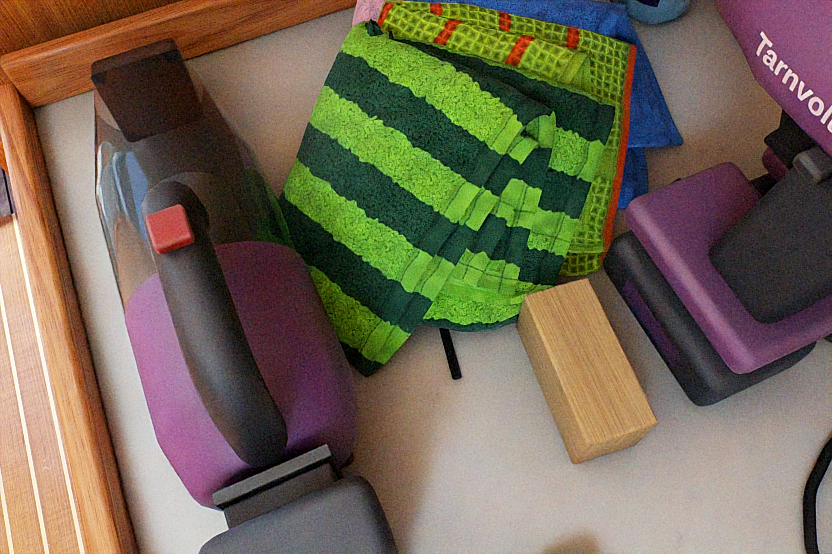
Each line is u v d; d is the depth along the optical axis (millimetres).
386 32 419
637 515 377
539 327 383
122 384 417
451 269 407
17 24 500
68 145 504
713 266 362
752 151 492
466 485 386
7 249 1516
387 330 412
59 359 402
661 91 520
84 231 469
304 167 430
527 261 423
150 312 333
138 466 394
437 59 399
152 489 388
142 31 503
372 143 409
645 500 381
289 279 349
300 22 556
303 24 559
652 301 400
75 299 442
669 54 537
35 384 1368
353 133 413
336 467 317
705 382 378
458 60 414
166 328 325
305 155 432
